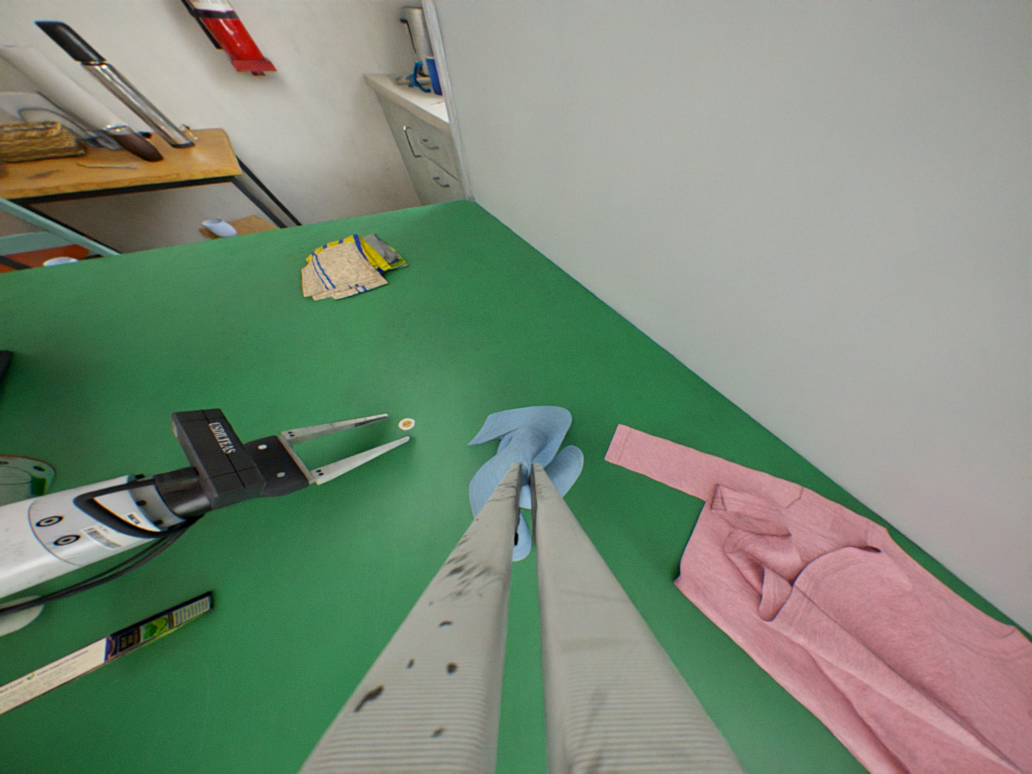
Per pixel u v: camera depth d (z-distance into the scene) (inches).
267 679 9.43
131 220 47.19
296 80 41.49
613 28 10.58
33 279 20.30
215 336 18.01
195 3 31.35
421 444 14.47
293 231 25.70
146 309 19.10
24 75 32.36
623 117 12.24
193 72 37.07
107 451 13.51
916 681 10.05
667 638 10.52
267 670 9.55
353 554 11.58
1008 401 8.04
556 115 15.11
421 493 13.08
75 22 30.98
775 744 9.13
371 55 42.51
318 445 14.18
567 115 14.54
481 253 25.08
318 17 37.50
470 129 23.05
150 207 46.79
